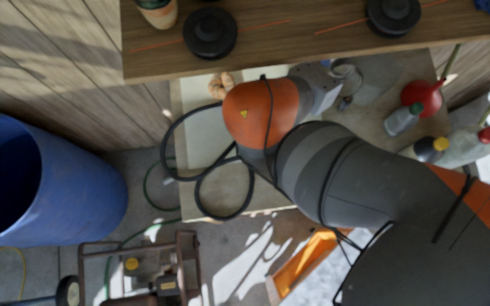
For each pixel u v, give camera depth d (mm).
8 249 1806
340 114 1041
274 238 1819
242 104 560
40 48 900
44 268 1784
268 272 1780
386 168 398
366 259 344
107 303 1378
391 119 961
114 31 875
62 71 1025
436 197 352
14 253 1801
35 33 839
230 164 1007
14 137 1383
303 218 1841
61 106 1255
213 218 959
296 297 994
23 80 1042
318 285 1001
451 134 873
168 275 1444
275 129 581
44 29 828
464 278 291
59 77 1056
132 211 1850
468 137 823
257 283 1768
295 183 457
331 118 1038
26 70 996
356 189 407
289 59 623
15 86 1070
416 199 365
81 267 1337
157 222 1837
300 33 632
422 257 309
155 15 577
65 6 763
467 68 1431
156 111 1427
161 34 632
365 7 644
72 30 847
